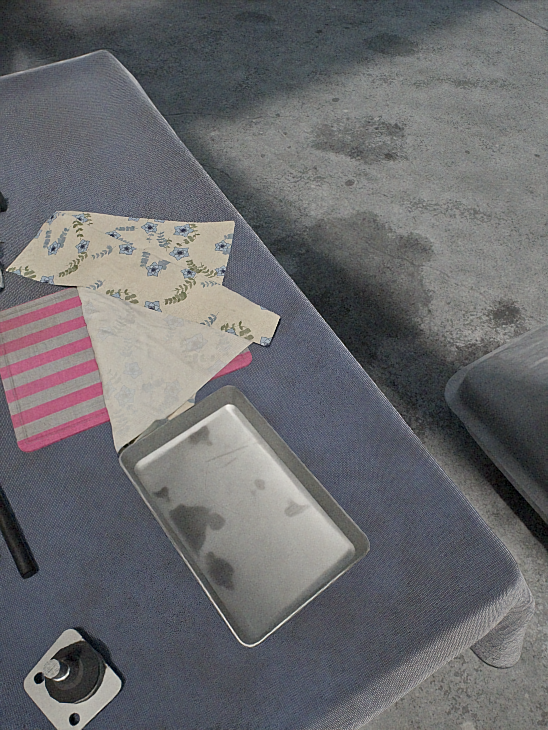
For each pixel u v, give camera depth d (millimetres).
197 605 500
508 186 1911
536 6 2670
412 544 529
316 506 540
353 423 600
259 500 545
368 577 512
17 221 791
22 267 738
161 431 565
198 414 585
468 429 1267
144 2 2726
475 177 1939
